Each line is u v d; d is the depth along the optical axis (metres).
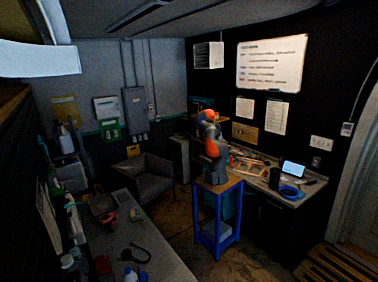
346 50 1.738
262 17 2.022
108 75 3.004
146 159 3.409
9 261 0.522
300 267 2.098
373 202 1.985
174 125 3.889
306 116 2.131
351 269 2.027
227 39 2.739
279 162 2.432
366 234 2.114
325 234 2.250
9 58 0.381
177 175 3.871
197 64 3.020
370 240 2.113
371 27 1.645
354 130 1.809
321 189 2.085
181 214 3.104
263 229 2.267
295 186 2.063
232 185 2.100
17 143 0.894
